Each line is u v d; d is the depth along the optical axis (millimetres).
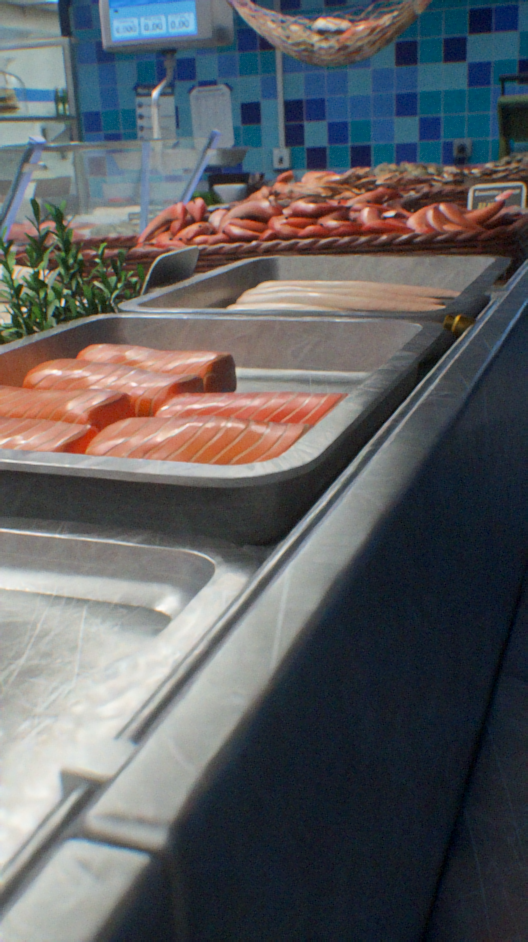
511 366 522
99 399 525
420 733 345
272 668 201
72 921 138
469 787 465
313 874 227
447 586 377
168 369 611
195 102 4824
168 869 156
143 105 4920
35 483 415
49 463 392
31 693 302
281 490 395
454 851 425
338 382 656
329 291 890
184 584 355
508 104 3978
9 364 612
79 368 590
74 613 352
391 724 297
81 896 143
